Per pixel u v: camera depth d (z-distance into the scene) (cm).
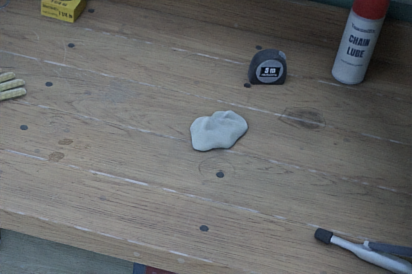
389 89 168.6
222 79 166.7
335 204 144.9
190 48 173.0
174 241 136.3
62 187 142.8
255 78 164.9
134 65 167.7
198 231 138.2
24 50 168.3
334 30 172.9
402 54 172.7
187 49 172.7
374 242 134.0
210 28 178.5
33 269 223.4
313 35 175.1
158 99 160.9
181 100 161.2
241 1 174.0
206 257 134.5
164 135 154.0
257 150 153.0
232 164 149.9
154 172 147.0
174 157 150.0
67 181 143.9
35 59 166.6
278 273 133.3
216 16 178.1
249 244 137.1
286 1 171.2
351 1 171.5
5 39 170.4
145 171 147.0
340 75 167.8
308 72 170.4
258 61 162.3
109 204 140.9
